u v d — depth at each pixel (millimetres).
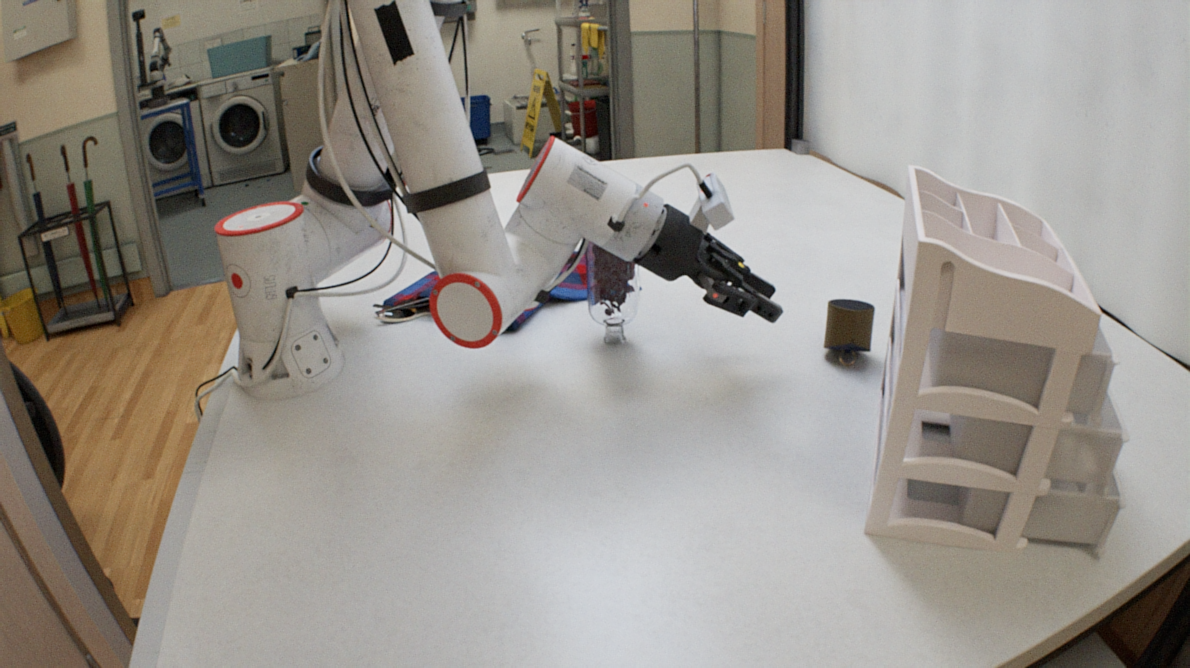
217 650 486
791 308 1009
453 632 522
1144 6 734
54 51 2391
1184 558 550
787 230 1305
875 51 1493
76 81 2498
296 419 799
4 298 2738
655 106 3365
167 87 5051
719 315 998
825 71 1742
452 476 702
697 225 772
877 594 528
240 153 4927
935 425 732
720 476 685
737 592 549
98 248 2609
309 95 3966
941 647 467
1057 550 535
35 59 2366
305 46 4229
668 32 3216
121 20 2461
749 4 2932
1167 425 672
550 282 812
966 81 1220
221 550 595
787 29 1749
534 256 765
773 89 2910
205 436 772
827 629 503
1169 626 748
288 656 489
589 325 987
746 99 3165
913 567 550
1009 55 1079
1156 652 772
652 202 757
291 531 625
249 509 651
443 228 678
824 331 942
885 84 1497
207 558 584
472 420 791
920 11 1274
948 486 639
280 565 583
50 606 842
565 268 1117
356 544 612
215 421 801
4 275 2720
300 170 4146
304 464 720
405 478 700
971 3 1134
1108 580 486
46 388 2285
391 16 602
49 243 2658
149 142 4654
